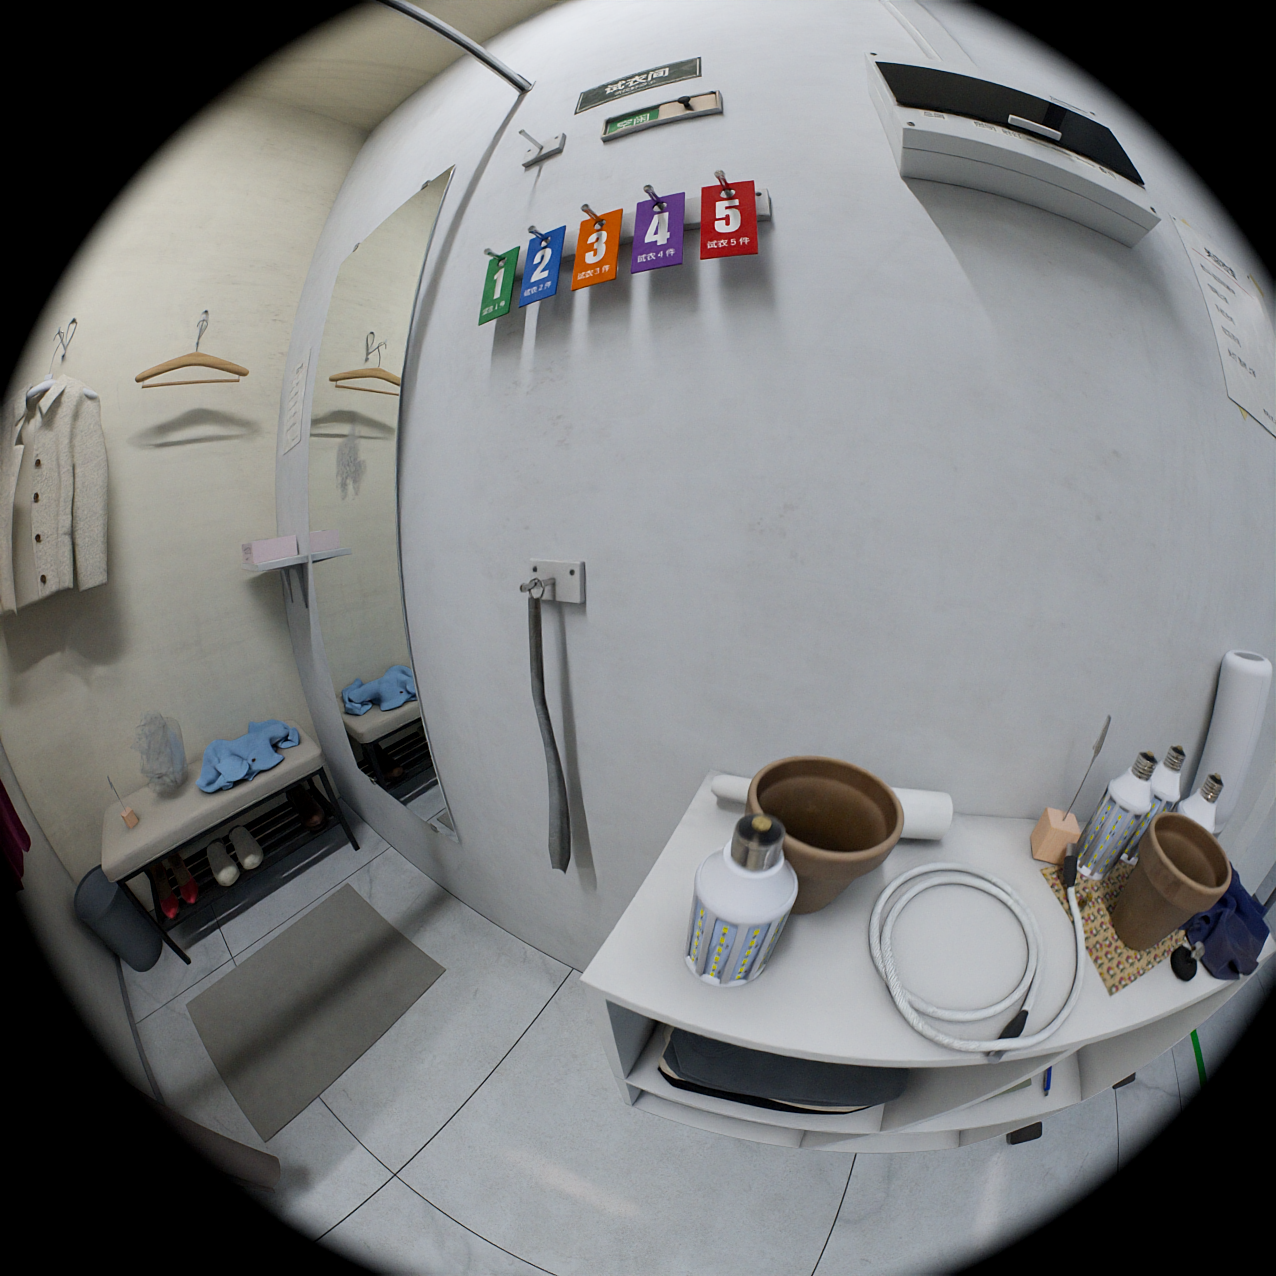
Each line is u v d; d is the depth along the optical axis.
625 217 0.286
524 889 0.715
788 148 0.198
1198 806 0.106
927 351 0.244
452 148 0.314
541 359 0.389
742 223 0.235
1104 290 0.118
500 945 0.808
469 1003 0.613
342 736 0.961
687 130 0.220
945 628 0.306
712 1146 0.320
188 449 0.502
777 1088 0.231
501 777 0.611
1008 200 0.126
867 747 0.363
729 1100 0.265
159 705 0.514
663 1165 0.276
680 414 0.351
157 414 0.348
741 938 0.168
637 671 0.445
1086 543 0.224
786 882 0.177
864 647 0.342
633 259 0.285
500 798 0.633
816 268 0.255
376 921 0.757
